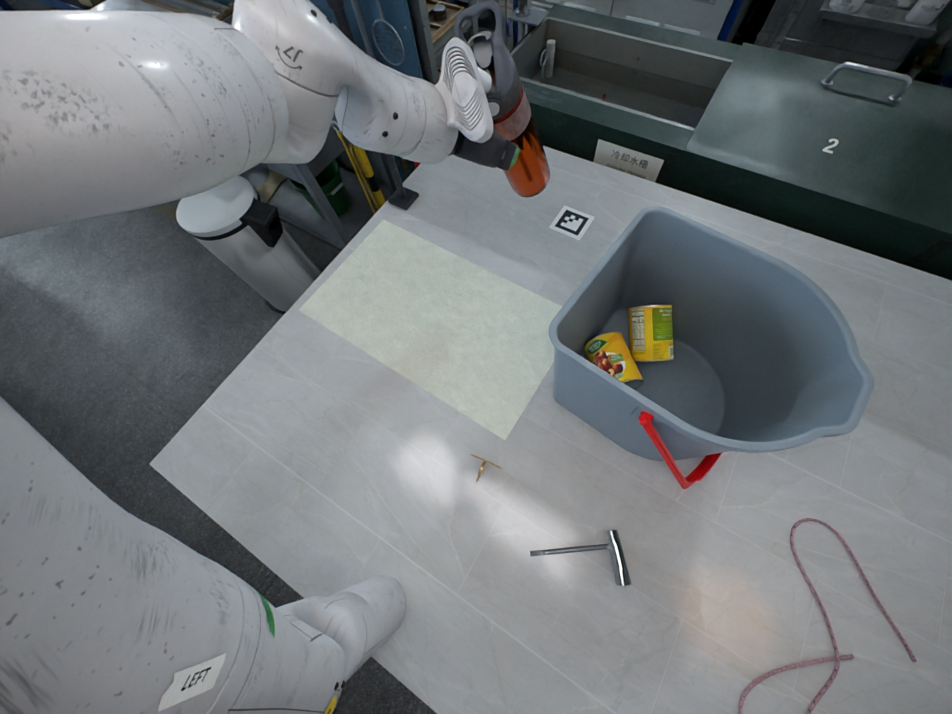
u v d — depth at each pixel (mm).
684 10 1821
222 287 1978
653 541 605
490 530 629
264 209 1385
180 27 160
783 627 547
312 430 724
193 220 1351
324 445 710
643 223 569
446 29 1326
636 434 559
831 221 857
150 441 1648
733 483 632
